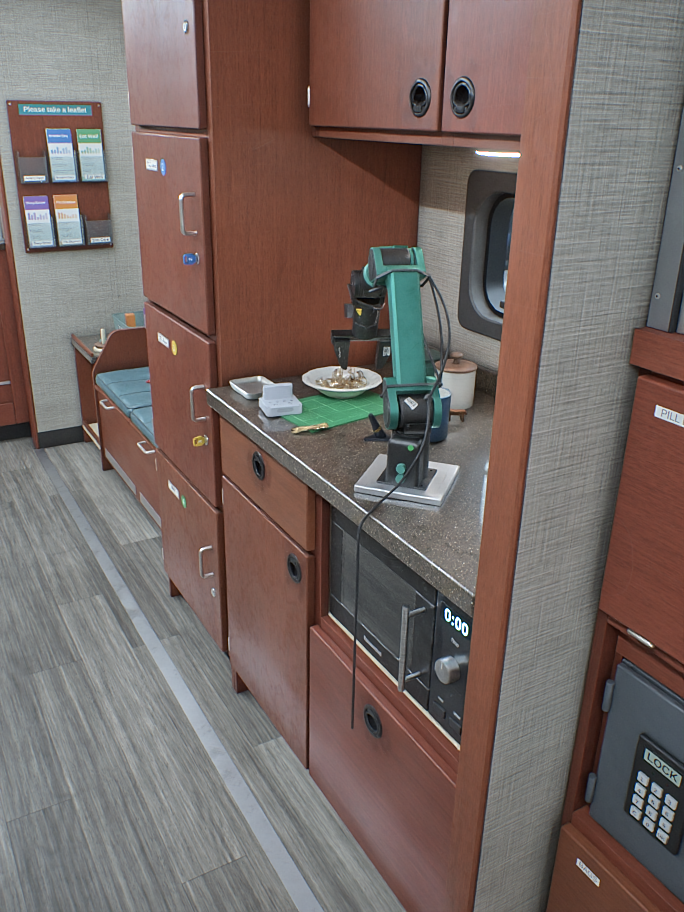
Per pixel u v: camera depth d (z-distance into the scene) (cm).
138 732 213.2
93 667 237.7
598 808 124.9
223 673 236.3
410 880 149.4
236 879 172.8
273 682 194.4
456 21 131.7
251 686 209.4
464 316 195.0
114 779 198.0
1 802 190.7
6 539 307.1
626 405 103.2
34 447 390.7
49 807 189.6
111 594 273.6
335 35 163.4
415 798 141.8
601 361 97.9
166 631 254.8
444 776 131.7
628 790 117.2
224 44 166.6
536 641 111.3
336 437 164.4
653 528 101.2
